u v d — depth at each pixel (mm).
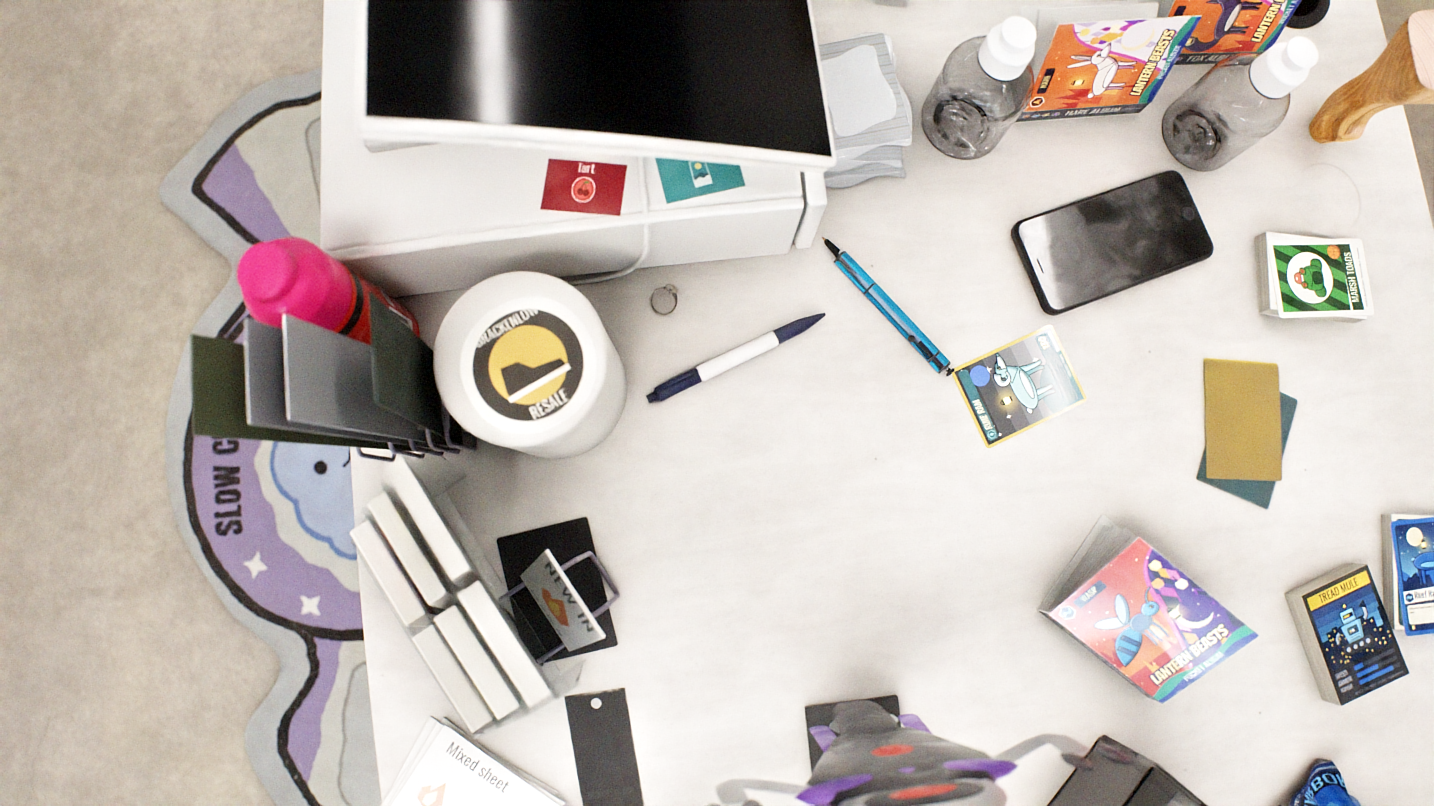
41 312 1502
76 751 1398
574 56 399
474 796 537
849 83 567
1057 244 584
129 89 1561
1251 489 573
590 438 529
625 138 405
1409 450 578
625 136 405
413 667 555
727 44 440
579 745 549
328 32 509
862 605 563
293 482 1451
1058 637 560
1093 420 579
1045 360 584
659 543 567
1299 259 580
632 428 577
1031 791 547
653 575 564
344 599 1426
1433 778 548
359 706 1403
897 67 612
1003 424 578
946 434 577
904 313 585
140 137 1548
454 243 492
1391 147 609
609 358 474
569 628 522
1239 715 553
